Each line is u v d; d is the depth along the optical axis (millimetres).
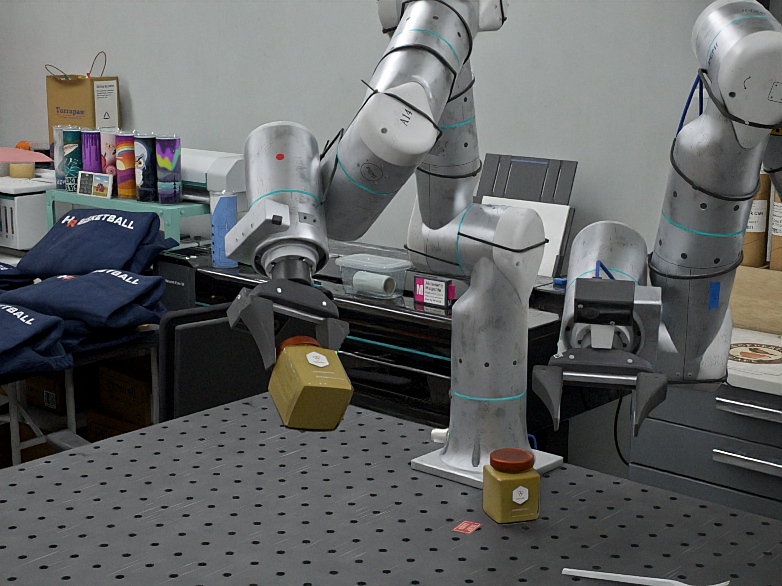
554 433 3172
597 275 1493
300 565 1788
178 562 1797
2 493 2053
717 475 2797
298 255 1595
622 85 3379
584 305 1456
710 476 2809
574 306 1462
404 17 1800
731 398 2728
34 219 4421
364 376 3261
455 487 2081
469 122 2012
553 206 3402
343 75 4028
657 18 3282
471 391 2091
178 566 1784
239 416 2444
